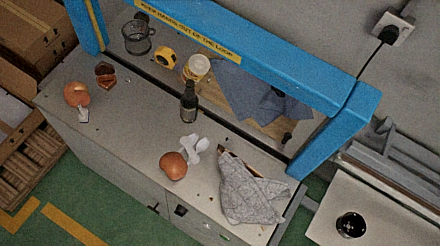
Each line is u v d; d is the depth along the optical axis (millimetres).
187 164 1104
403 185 1026
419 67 1057
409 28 931
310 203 1887
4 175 1747
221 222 1082
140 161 1144
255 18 1283
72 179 1885
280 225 1827
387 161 1027
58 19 1833
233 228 1077
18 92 1759
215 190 1121
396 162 1133
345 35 1121
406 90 1156
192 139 1185
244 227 1080
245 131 1216
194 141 1180
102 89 1244
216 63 1306
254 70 804
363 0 990
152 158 1151
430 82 1076
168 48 1244
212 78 1292
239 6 1281
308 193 1945
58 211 1812
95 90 1241
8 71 1709
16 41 1759
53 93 1224
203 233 1398
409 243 1071
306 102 790
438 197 989
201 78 1235
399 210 1113
